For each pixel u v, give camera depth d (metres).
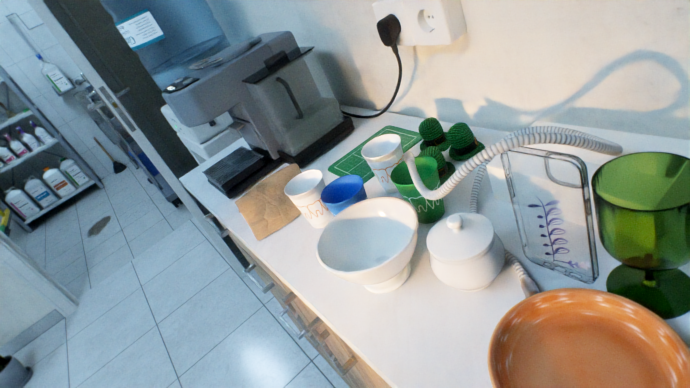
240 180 0.945
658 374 0.353
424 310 0.504
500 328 0.418
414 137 0.847
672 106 0.519
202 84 0.842
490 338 0.444
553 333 0.413
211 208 0.953
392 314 0.518
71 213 4.062
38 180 4.037
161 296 2.323
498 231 0.560
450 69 0.772
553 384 0.376
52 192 4.154
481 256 0.456
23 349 2.435
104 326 2.304
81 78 4.296
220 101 0.871
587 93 0.594
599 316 0.408
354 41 0.951
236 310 1.984
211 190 1.034
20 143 3.909
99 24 2.294
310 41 1.104
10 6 3.868
